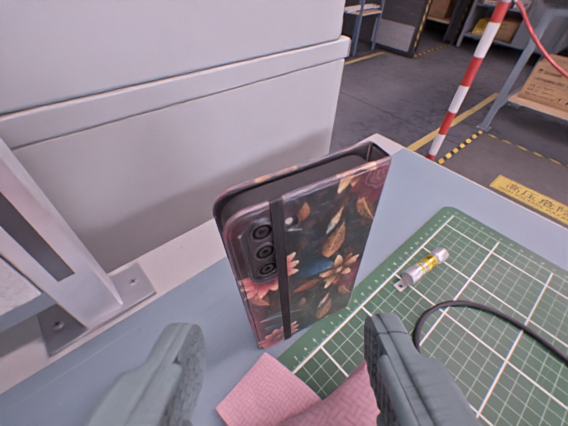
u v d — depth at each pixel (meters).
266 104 0.376
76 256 0.180
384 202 0.337
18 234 0.149
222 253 0.279
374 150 0.133
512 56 3.497
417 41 3.308
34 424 0.177
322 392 0.193
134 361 0.205
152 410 0.070
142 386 0.075
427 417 0.064
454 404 0.066
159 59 0.261
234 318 0.230
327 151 0.542
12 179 0.135
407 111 2.282
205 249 0.281
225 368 0.204
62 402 0.186
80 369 0.200
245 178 0.430
